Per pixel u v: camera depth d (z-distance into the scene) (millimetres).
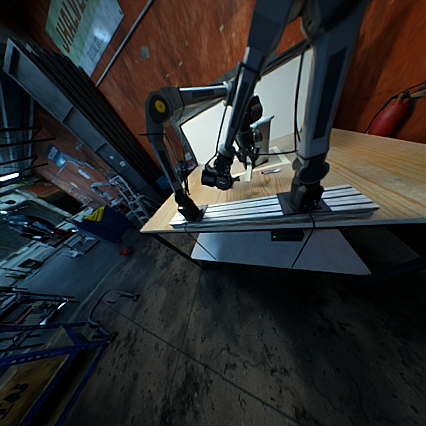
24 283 3018
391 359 496
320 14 112
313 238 843
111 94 1641
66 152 2749
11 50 1044
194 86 1414
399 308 585
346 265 654
